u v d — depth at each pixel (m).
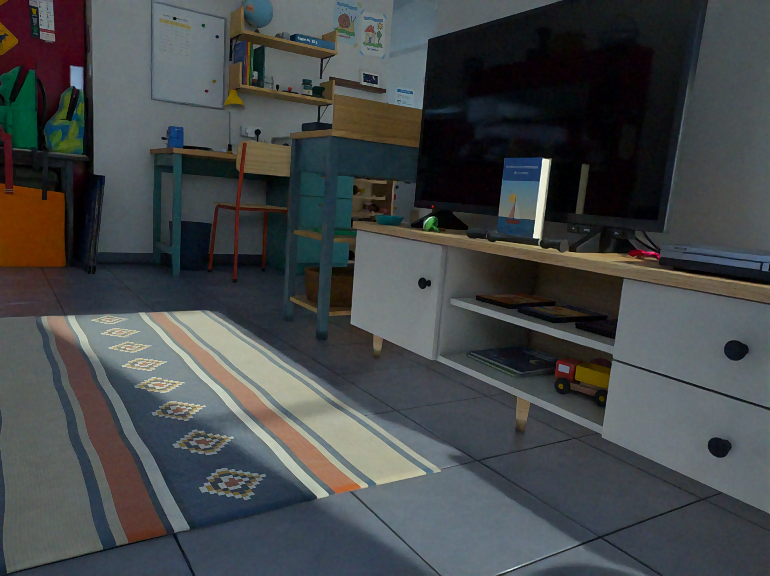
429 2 5.883
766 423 0.999
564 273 1.821
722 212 1.450
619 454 1.471
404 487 1.216
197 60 3.928
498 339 1.875
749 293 1.004
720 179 1.452
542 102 1.632
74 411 1.462
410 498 1.174
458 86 1.922
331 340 2.347
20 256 3.445
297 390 1.722
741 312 1.027
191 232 3.780
